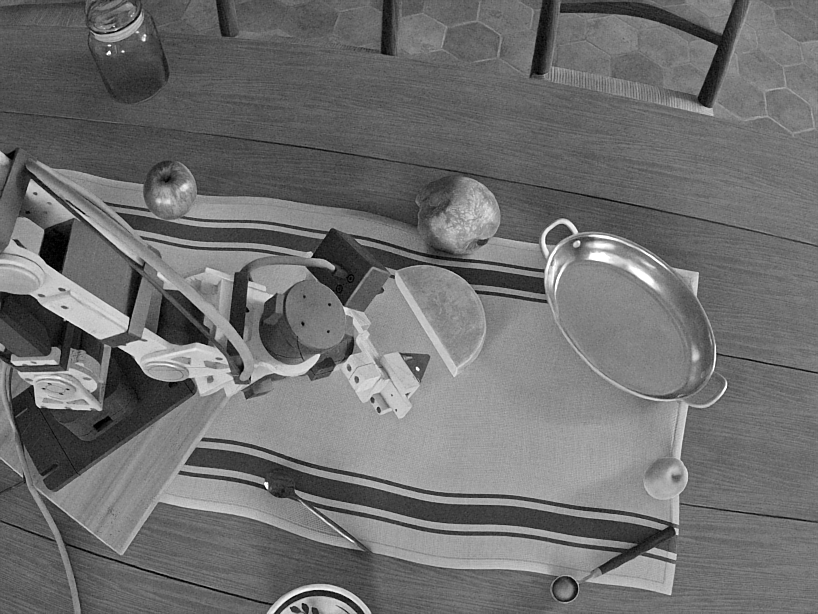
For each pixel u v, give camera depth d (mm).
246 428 865
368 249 965
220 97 1083
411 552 802
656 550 794
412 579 790
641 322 913
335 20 2197
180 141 1049
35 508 822
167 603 778
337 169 1021
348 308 783
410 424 866
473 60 2116
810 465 830
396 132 1047
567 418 865
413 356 815
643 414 864
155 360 653
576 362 895
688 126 1052
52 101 1094
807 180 1012
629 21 2197
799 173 1018
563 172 1015
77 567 793
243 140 1047
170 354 643
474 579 789
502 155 1028
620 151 1031
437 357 901
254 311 680
